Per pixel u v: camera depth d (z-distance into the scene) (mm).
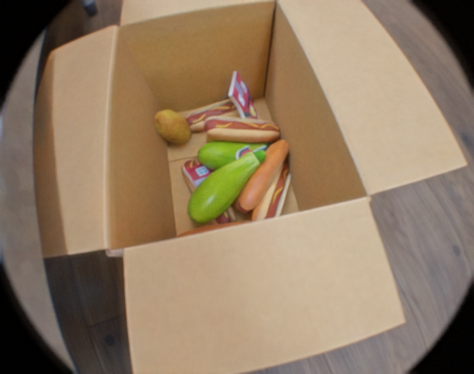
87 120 212
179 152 435
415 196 409
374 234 174
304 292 159
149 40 301
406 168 187
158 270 167
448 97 497
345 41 241
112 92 229
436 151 190
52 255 169
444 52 564
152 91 395
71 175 192
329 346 144
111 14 617
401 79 218
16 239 111
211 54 350
